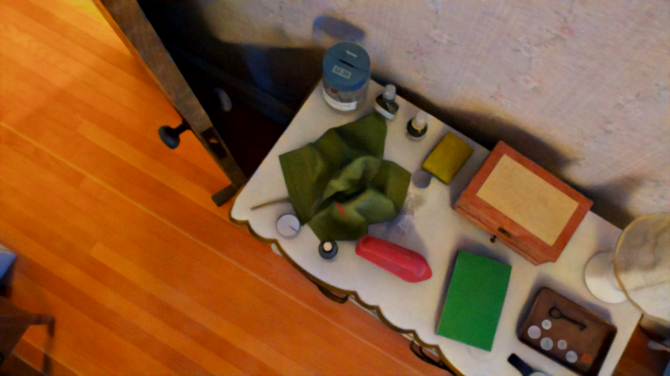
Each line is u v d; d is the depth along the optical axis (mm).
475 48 989
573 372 1085
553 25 828
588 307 1135
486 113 1181
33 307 1895
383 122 1214
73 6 2162
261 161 1213
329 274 1149
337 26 1190
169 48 1941
